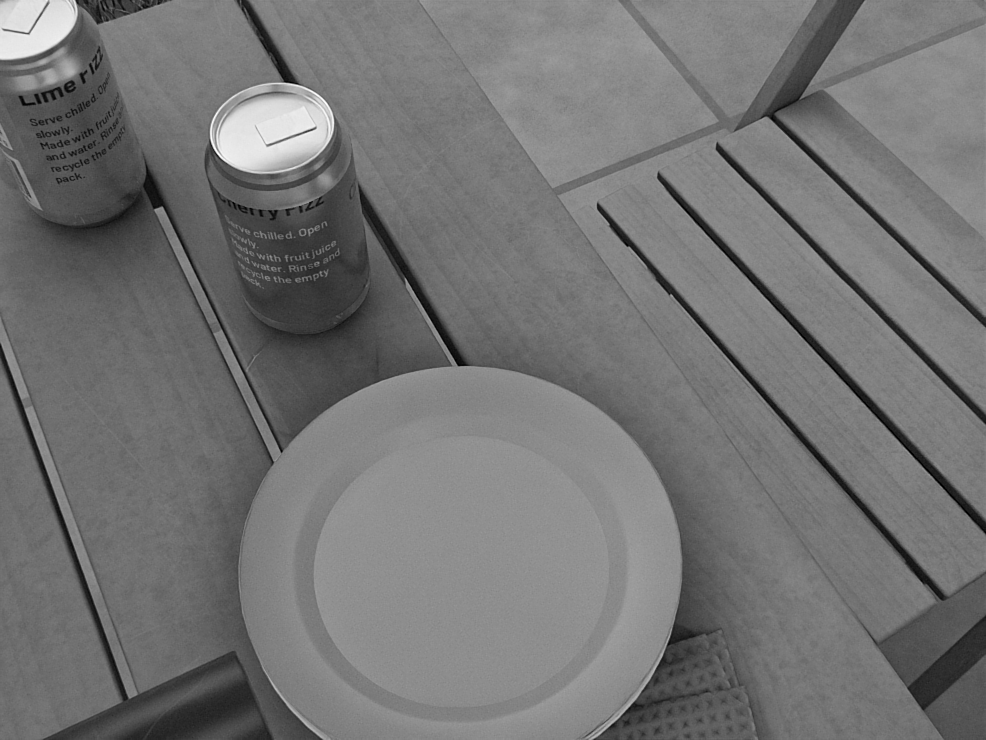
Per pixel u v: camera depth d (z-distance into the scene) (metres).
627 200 1.058
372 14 0.775
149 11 0.779
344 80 0.744
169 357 0.638
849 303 0.998
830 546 0.884
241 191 0.551
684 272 1.016
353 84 0.742
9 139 0.622
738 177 1.071
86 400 0.625
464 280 0.663
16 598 0.568
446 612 0.544
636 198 1.059
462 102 0.734
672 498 0.592
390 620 0.542
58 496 1.409
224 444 0.610
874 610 0.858
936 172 1.655
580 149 1.685
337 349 0.640
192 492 0.596
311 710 0.509
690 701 0.531
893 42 1.789
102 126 0.631
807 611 0.560
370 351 0.639
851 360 0.968
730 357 0.978
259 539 0.552
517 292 0.658
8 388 0.630
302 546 0.557
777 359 0.970
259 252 0.581
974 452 0.923
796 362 0.968
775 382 0.958
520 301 0.655
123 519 0.589
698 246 1.031
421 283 0.663
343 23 0.771
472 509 0.571
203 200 0.695
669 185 1.070
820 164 1.086
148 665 0.550
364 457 0.583
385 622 0.542
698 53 1.781
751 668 0.547
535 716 0.511
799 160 1.080
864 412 0.943
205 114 0.731
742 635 0.555
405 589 0.550
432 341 0.642
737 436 0.933
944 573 0.872
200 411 0.621
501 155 0.711
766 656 0.549
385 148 0.715
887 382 0.957
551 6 1.838
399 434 0.588
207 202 0.694
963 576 0.870
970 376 0.959
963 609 1.325
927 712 1.266
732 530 0.582
